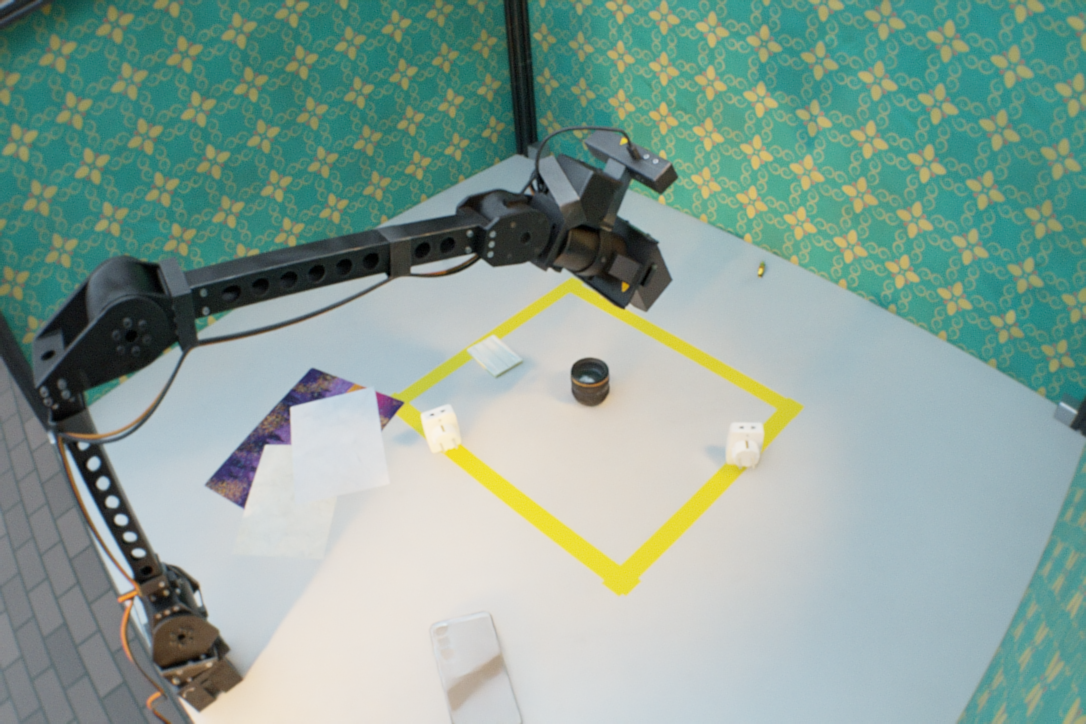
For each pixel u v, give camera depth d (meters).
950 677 0.784
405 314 1.353
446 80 1.521
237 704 0.807
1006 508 0.961
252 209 1.326
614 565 0.954
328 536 1.002
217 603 0.918
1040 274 1.015
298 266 0.617
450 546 0.987
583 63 1.515
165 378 1.263
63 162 0.976
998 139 0.955
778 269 1.402
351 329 1.331
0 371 2.564
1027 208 0.977
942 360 1.198
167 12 0.989
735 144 1.358
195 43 1.062
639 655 0.857
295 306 1.394
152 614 0.684
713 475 1.053
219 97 1.155
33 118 0.892
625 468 1.072
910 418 1.106
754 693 0.807
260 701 0.812
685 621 0.887
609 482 1.055
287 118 1.286
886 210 1.191
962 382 1.157
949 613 0.851
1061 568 0.685
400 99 1.460
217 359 1.293
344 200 1.485
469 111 1.614
